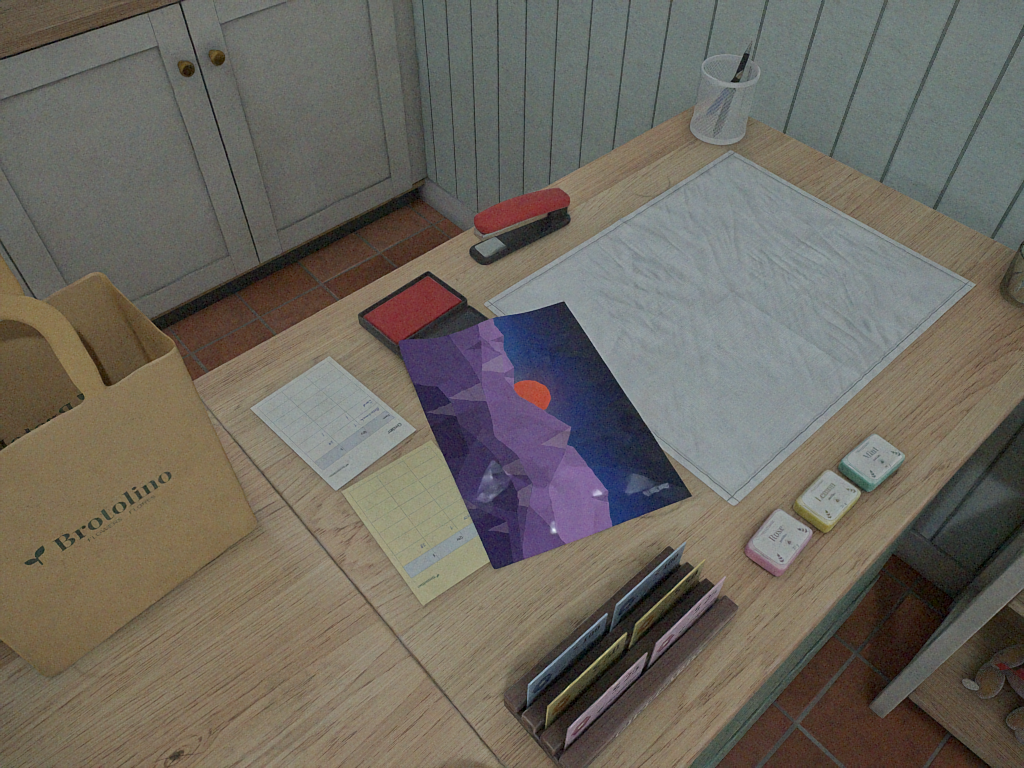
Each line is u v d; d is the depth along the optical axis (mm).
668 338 926
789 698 1568
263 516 771
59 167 1718
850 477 795
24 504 552
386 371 892
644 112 1674
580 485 795
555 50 1783
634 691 639
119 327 670
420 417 850
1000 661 1396
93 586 645
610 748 636
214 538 725
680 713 653
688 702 659
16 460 528
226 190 2021
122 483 607
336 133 2159
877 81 1264
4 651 685
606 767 627
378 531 759
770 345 918
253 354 908
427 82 2236
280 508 777
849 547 752
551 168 2010
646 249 1027
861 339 925
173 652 685
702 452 821
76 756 630
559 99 1854
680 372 892
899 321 944
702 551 749
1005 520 1510
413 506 777
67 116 1670
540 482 796
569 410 856
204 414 631
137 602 695
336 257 2409
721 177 1129
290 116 2032
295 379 881
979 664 1470
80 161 1741
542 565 739
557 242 1037
